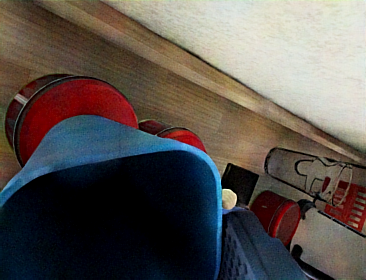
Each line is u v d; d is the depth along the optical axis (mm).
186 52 302
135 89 339
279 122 559
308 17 158
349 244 636
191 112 411
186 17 214
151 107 361
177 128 324
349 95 285
